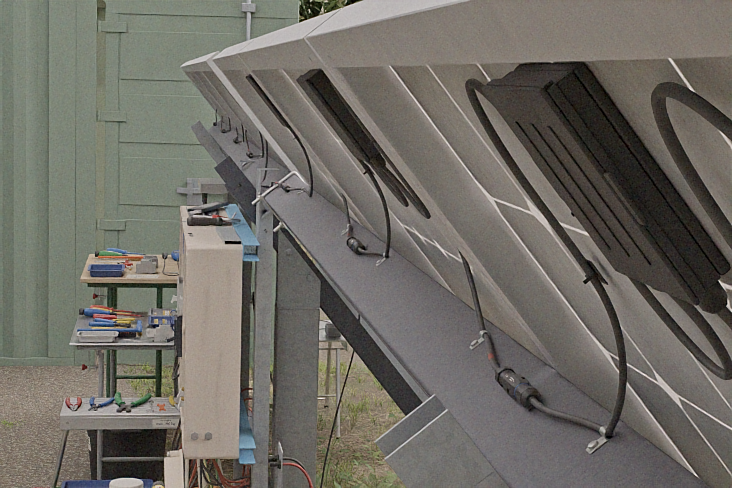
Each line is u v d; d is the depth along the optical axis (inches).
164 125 347.46
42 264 350.02
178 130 347.49
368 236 88.58
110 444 246.09
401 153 45.81
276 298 160.95
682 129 22.41
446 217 45.53
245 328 178.55
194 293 141.01
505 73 30.97
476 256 45.81
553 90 24.50
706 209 22.61
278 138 124.89
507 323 70.16
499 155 38.82
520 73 27.81
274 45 57.64
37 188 347.72
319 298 159.43
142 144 348.39
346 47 38.15
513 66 29.82
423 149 45.90
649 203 25.06
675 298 28.92
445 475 39.35
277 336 159.09
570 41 18.20
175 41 345.13
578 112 24.70
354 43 36.21
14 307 348.88
